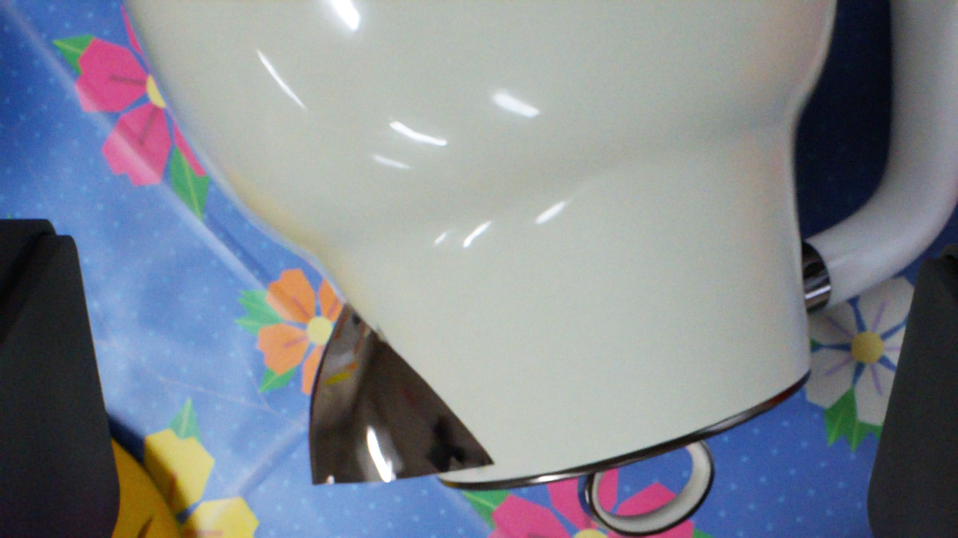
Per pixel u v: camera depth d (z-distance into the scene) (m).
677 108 0.230
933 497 0.109
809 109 0.348
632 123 0.227
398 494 0.389
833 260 0.311
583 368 0.251
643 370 0.253
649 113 0.228
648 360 0.252
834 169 0.351
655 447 0.260
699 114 0.234
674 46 0.222
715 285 0.255
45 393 0.095
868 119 0.347
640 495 0.380
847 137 0.349
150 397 0.391
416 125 0.219
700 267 0.251
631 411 0.255
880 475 0.124
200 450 0.393
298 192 0.236
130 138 0.371
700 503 0.311
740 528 0.379
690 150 0.240
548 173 0.230
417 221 0.236
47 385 0.095
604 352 0.250
